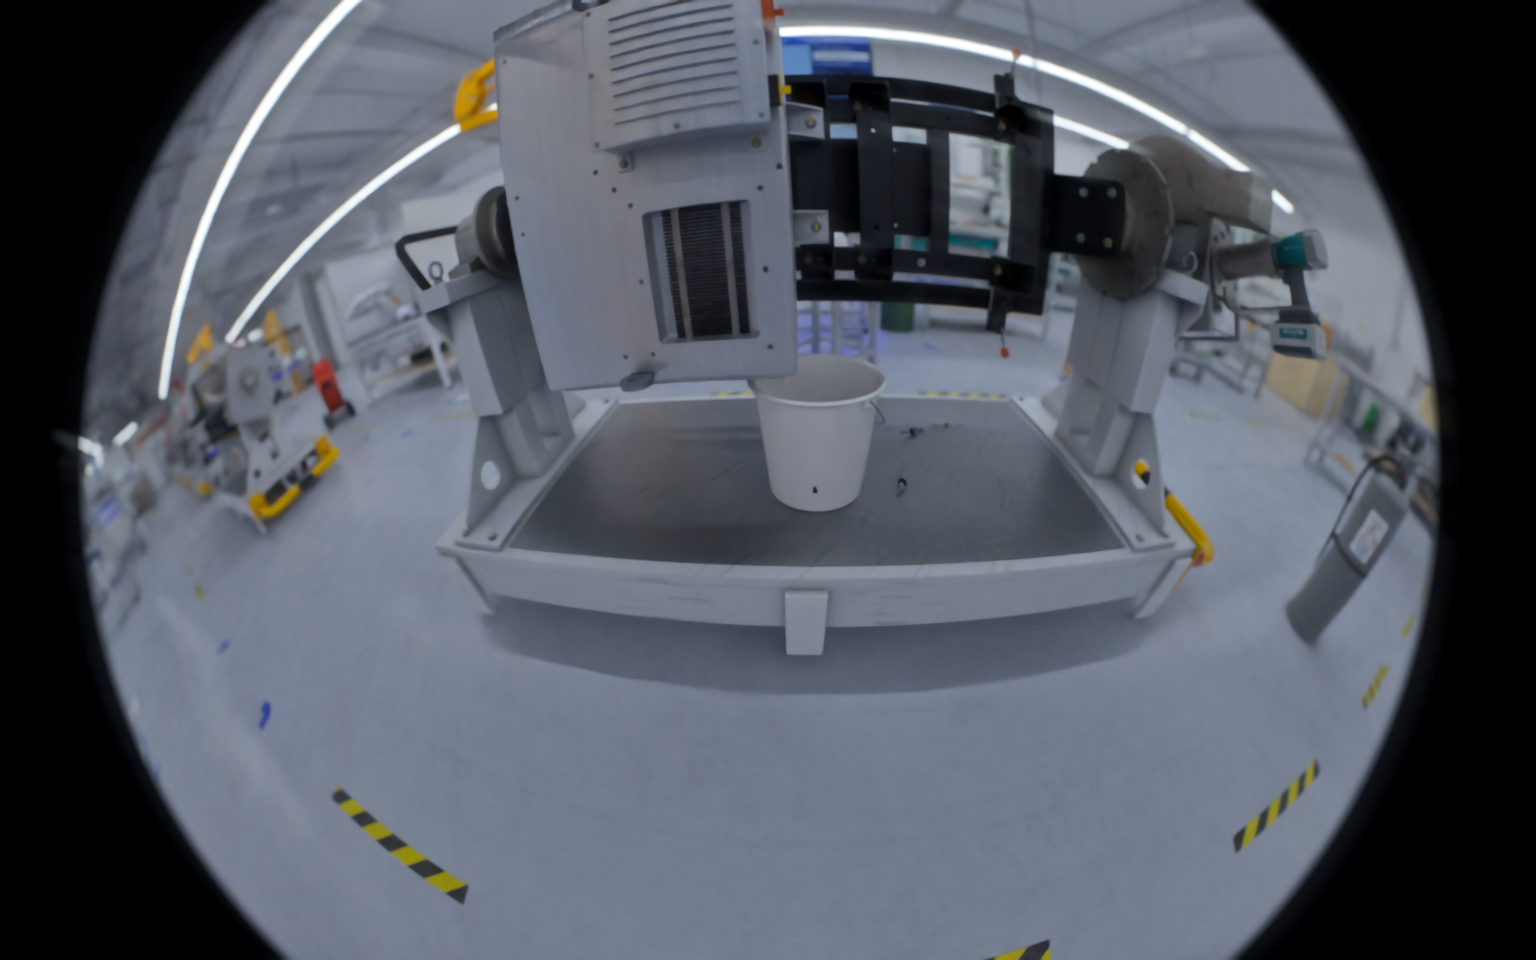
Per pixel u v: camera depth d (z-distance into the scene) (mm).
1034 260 688
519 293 843
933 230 791
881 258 842
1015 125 581
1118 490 764
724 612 771
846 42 1595
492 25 2026
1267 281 2839
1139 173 420
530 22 276
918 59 4160
